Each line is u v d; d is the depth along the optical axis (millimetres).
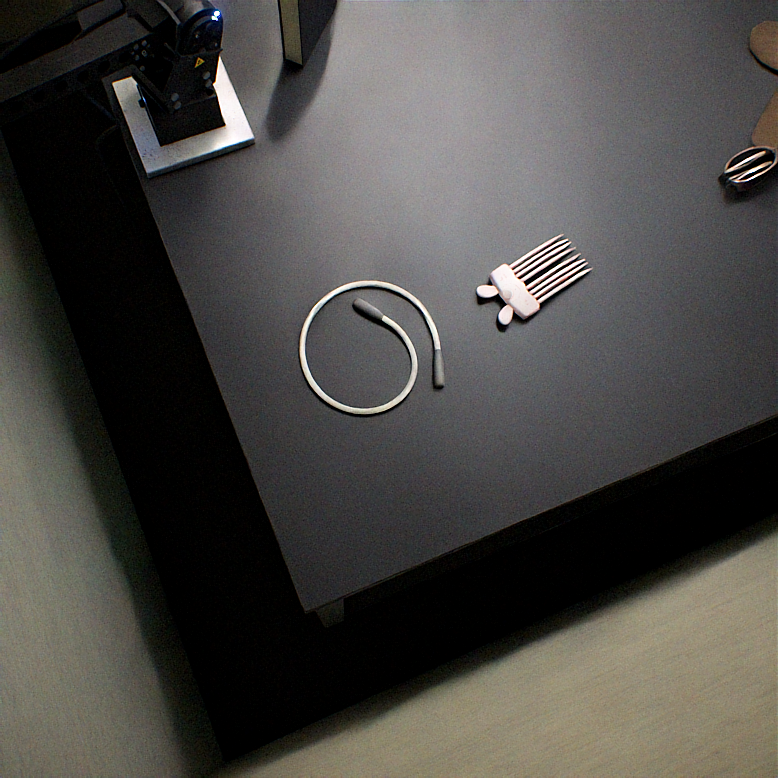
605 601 1473
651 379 1105
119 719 1121
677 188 1187
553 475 1062
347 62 1221
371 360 1095
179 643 1764
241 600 1846
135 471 1915
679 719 389
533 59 1237
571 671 732
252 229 1140
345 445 1061
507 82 1224
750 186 1179
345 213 1153
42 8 2154
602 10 1267
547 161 1190
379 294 1121
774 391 1108
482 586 1878
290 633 1831
